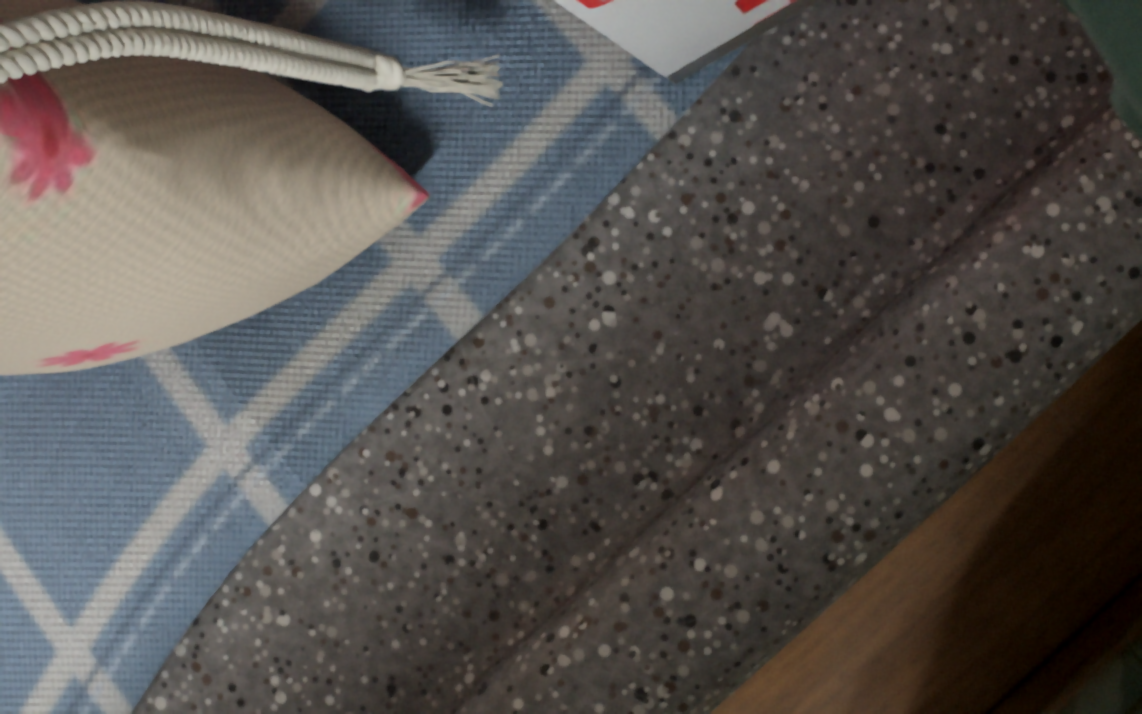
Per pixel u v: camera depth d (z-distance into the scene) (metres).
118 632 0.359
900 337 0.315
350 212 0.327
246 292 0.322
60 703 0.361
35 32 0.239
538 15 0.347
